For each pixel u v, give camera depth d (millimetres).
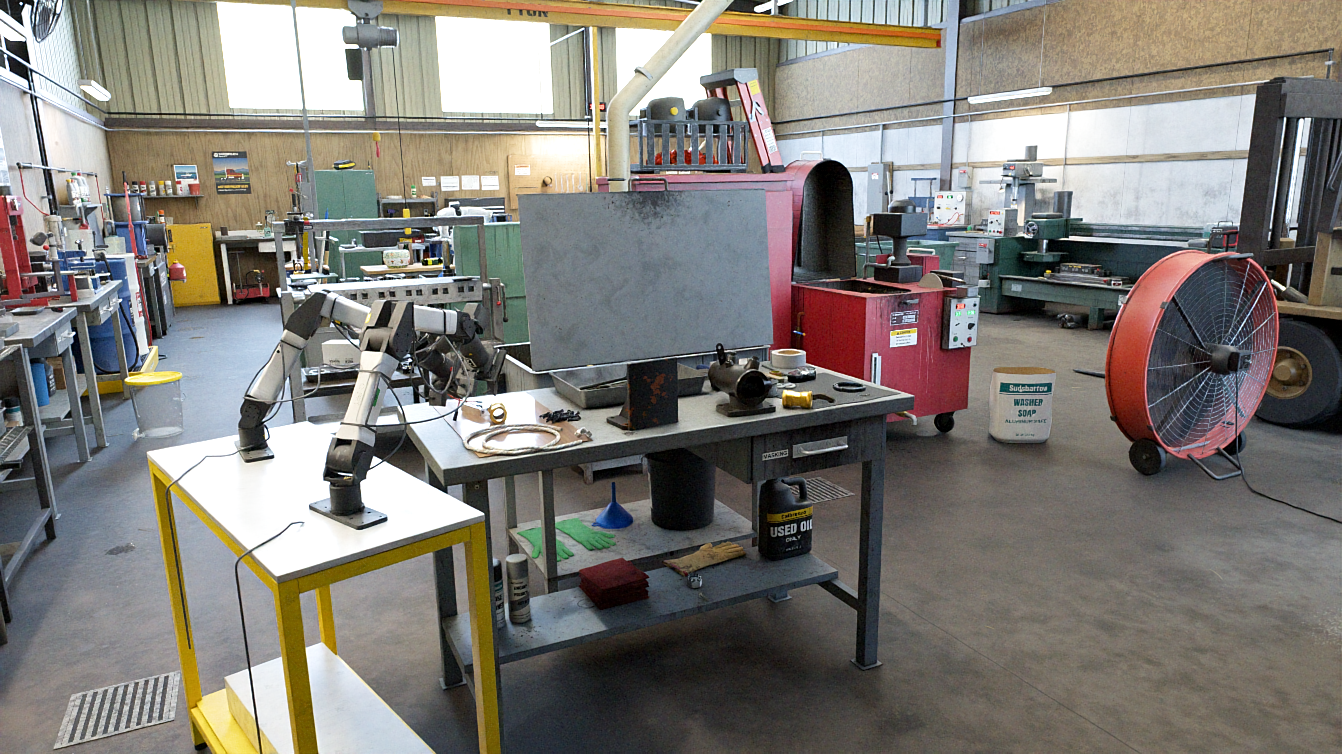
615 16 9788
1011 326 9041
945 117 12191
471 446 2095
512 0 9263
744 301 3137
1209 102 8916
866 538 2661
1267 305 4601
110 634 3057
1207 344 4422
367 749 2006
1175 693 2585
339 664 2369
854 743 2384
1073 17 10210
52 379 5796
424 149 13442
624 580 2715
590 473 4491
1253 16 8434
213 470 2076
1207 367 4395
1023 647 2854
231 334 9525
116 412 6192
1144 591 3222
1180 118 9207
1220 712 2489
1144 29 9443
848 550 3632
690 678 2714
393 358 1831
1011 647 2856
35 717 2578
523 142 14095
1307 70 8066
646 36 14873
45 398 5514
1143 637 2902
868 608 2708
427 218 5343
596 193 2859
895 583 3326
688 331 3047
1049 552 3574
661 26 10049
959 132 12027
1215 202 8975
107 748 2427
